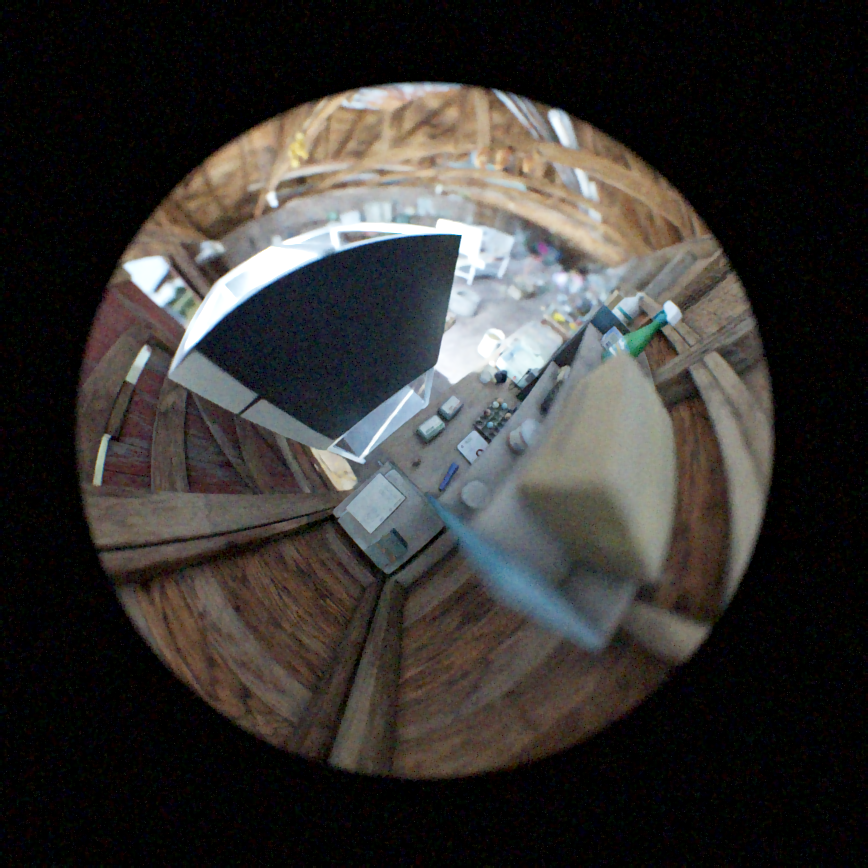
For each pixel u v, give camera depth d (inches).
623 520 2.55
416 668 6.99
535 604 2.60
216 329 5.91
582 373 11.01
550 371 25.73
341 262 9.97
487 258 176.56
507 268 165.77
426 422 35.78
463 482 18.51
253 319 8.17
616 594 2.66
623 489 2.61
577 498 4.08
